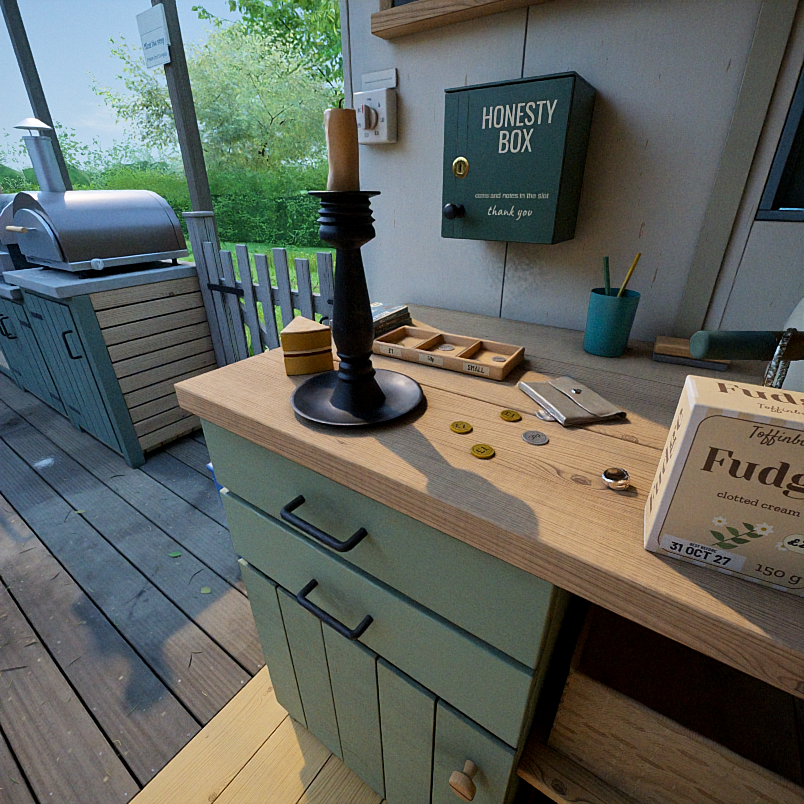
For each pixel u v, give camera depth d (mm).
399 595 486
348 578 527
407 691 554
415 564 436
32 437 2154
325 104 15334
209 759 916
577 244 733
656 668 615
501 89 596
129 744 939
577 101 575
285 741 949
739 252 611
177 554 1448
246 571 725
